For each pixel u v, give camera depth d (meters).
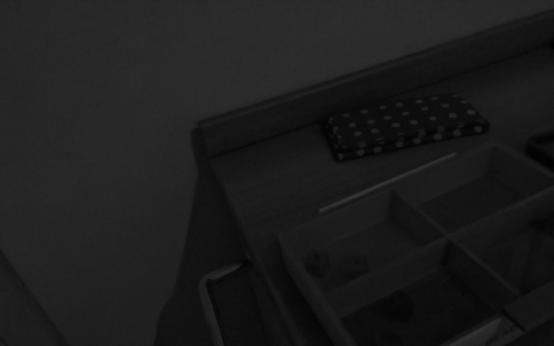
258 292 0.615
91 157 0.509
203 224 0.616
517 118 0.496
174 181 0.564
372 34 0.559
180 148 0.544
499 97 0.539
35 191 0.506
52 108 0.467
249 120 0.522
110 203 0.548
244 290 0.712
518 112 0.506
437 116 0.497
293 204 0.436
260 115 0.523
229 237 0.645
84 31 0.442
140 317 0.661
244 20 0.492
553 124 0.477
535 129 0.474
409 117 0.505
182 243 0.619
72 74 0.458
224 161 0.519
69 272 0.577
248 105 0.547
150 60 0.478
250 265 0.506
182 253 0.628
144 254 0.605
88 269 0.585
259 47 0.515
